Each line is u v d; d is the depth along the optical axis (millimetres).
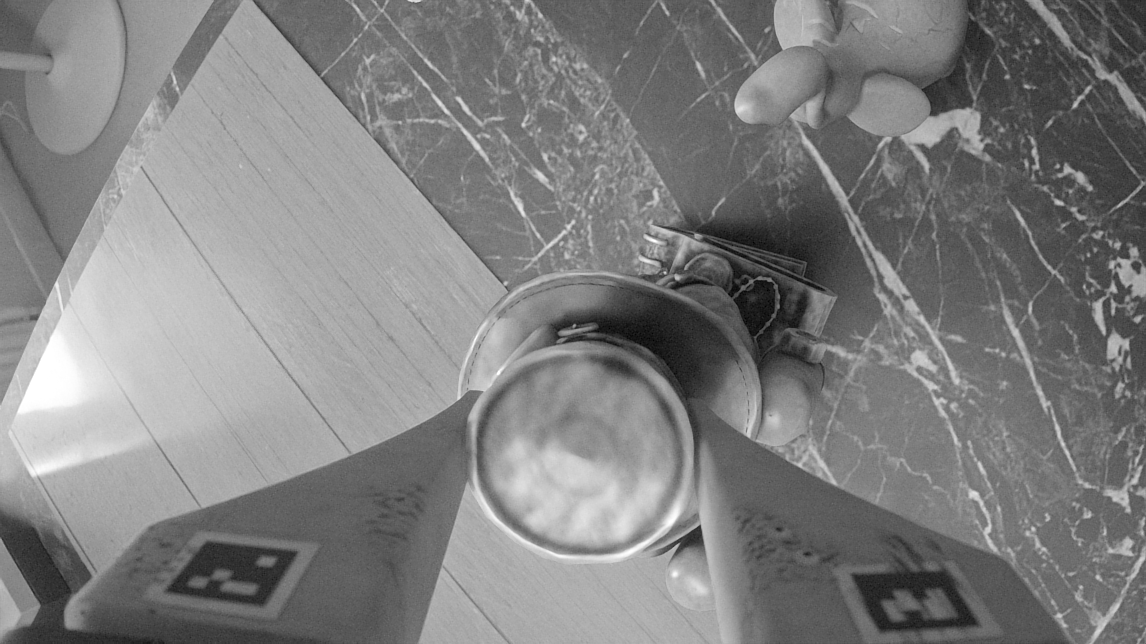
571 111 383
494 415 168
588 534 170
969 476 333
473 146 403
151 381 506
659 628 392
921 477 341
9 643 76
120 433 525
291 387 460
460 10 399
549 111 387
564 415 168
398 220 422
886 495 347
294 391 459
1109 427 308
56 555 580
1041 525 322
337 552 106
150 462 515
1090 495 313
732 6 351
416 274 421
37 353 558
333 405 449
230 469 486
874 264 340
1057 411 316
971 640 88
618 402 167
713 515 143
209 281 476
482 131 401
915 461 341
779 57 229
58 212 1624
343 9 424
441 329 419
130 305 507
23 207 1634
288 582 97
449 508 150
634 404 166
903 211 334
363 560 105
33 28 1625
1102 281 304
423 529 126
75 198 1596
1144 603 305
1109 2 290
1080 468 314
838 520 121
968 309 327
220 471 489
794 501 129
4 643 76
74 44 1511
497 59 394
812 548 111
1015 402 323
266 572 99
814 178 346
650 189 373
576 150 384
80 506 555
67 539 570
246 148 456
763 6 346
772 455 153
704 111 360
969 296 327
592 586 402
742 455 152
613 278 199
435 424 166
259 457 475
